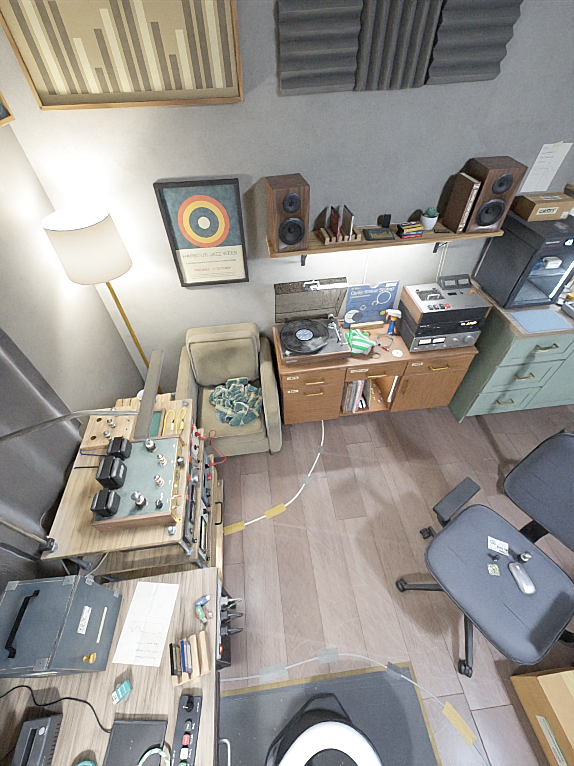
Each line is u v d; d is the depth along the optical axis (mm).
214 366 2032
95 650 946
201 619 1055
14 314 1227
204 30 1165
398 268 2017
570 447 1161
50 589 877
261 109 1385
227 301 2044
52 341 1430
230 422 1931
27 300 1305
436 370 2064
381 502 2038
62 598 862
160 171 1503
